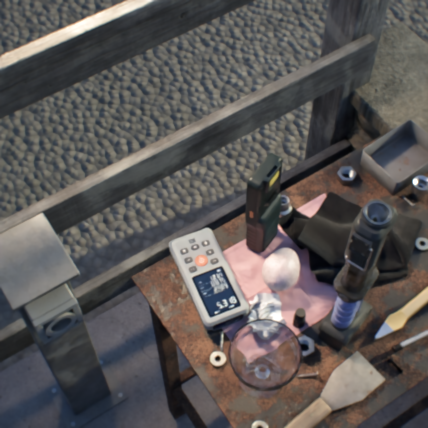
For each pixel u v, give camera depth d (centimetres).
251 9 260.4
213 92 239.9
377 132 178.1
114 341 193.3
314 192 133.9
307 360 116.9
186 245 124.6
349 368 115.3
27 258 123.1
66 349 153.1
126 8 111.5
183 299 122.6
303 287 123.5
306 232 127.6
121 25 112.2
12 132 231.3
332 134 184.8
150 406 184.1
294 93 154.7
